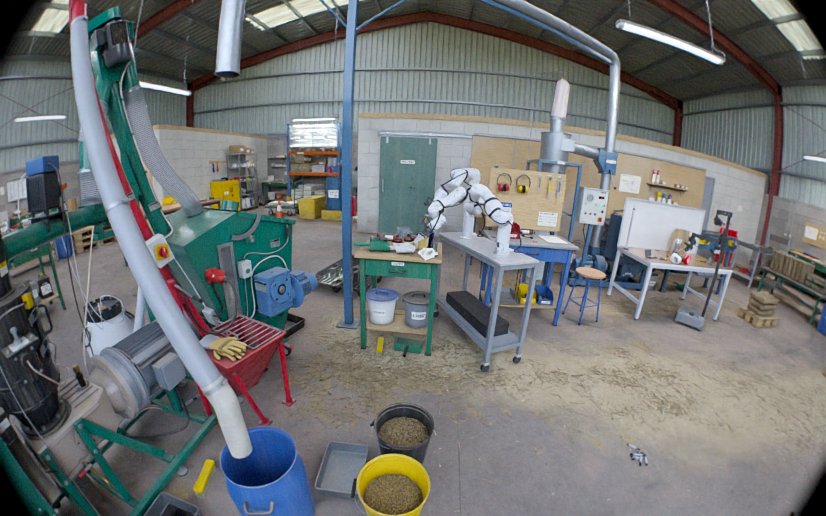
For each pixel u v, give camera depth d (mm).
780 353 2068
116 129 1214
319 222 7761
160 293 718
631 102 9389
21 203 4220
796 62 2946
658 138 9626
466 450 1532
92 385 873
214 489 1123
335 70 10035
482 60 9634
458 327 2888
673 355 2350
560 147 3666
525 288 3220
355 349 2446
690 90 7949
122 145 1271
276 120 10858
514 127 5891
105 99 1056
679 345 2508
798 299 3037
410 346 2430
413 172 6300
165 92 9327
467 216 2587
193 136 7029
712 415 1547
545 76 9535
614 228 3953
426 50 9703
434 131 6071
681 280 4490
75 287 2915
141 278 690
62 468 548
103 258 4125
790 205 4481
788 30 2317
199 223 1706
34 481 347
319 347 2437
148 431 1334
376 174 6437
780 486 744
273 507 812
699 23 4300
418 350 2429
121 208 669
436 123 6019
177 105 10124
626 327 2914
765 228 5431
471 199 2239
